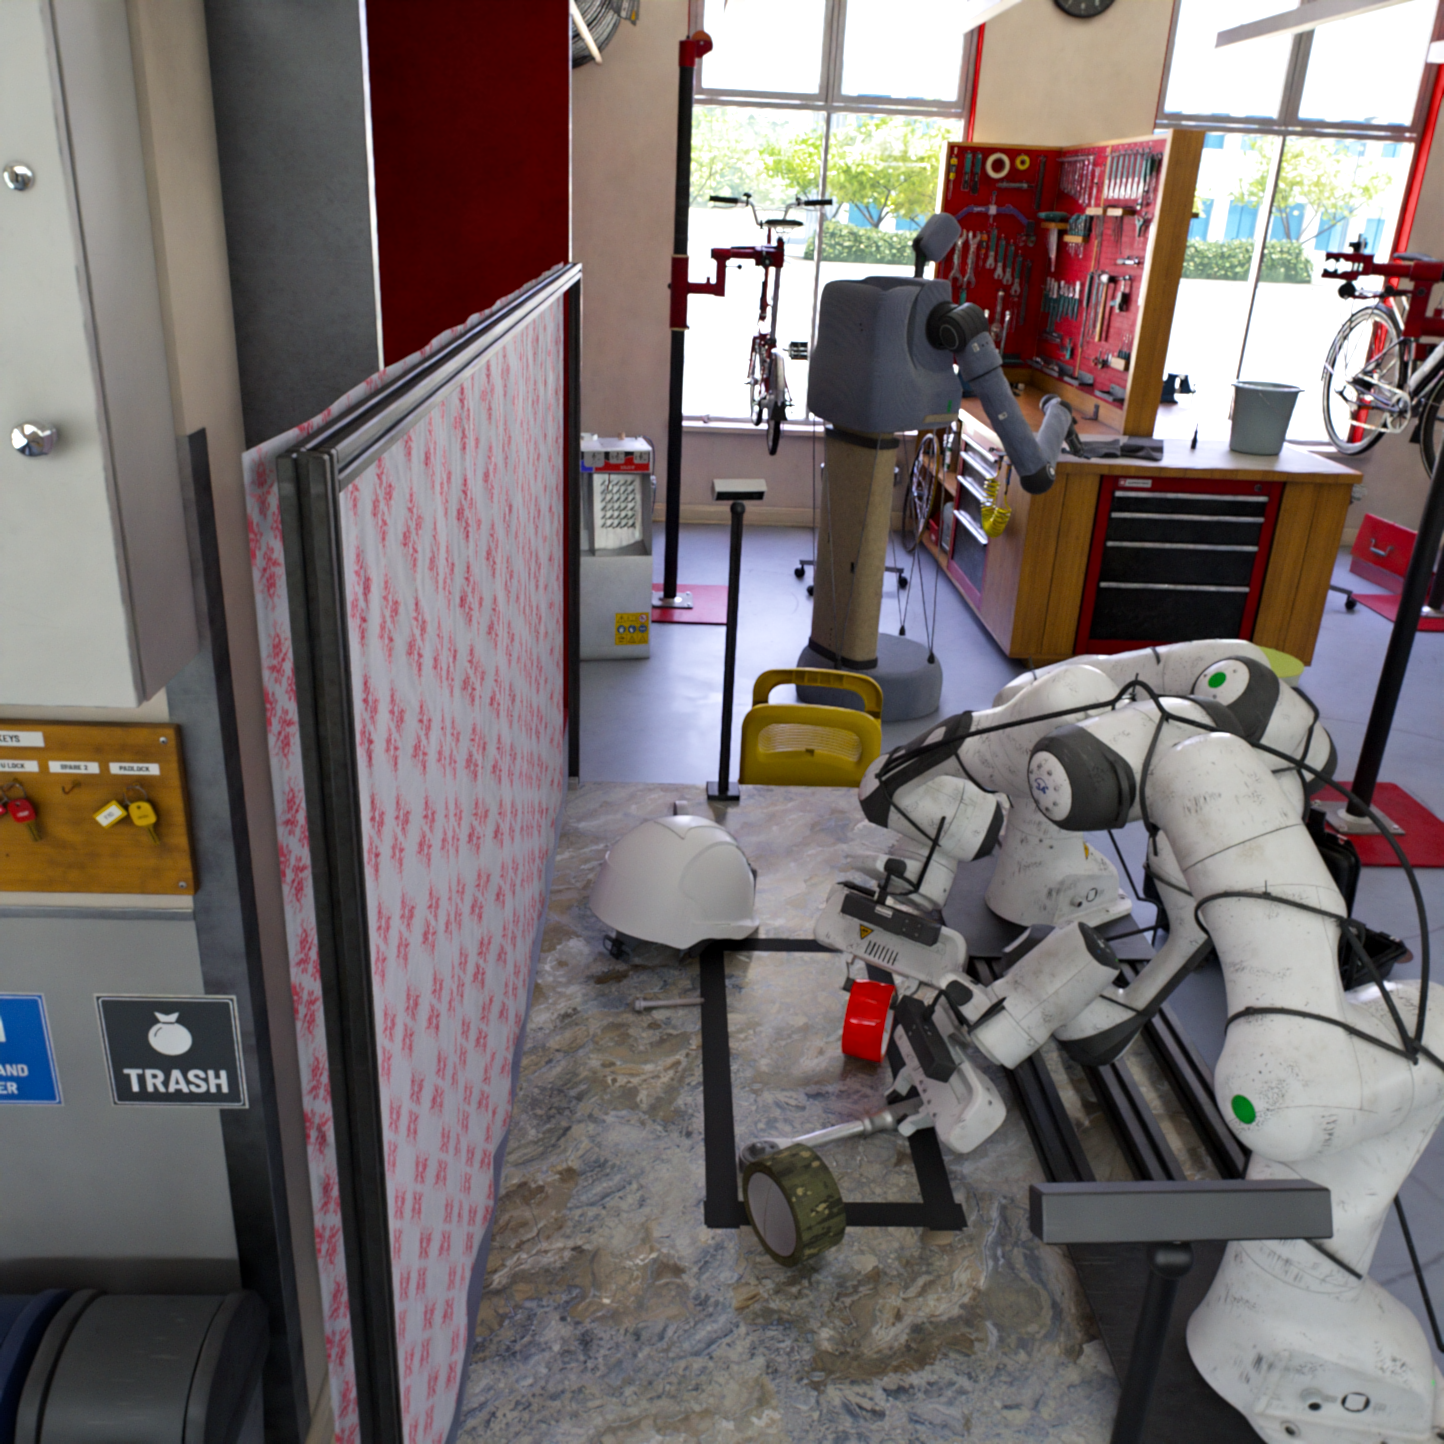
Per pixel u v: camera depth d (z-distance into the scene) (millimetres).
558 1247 1313
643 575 4957
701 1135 1481
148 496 1148
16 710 1308
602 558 4894
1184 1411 1113
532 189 3910
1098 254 5702
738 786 2340
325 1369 1856
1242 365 7154
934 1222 1370
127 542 1106
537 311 1332
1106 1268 1261
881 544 4397
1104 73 6471
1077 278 6162
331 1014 604
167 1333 1396
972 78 6547
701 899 1762
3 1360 1356
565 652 4485
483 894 1221
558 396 1986
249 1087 1496
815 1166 1290
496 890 1344
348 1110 630
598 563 4898
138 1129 1513
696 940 1758
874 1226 1360
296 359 1350
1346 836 3859
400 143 3847
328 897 581
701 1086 1562
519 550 1474
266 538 532
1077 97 6508
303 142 1271
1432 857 3755
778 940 1879
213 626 1294
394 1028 837
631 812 2248
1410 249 6855
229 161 1275
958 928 1847
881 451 4260
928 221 4252
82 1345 1378
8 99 954
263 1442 1594
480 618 1198
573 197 6597
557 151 3872
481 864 1203
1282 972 1021
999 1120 1416
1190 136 4996
